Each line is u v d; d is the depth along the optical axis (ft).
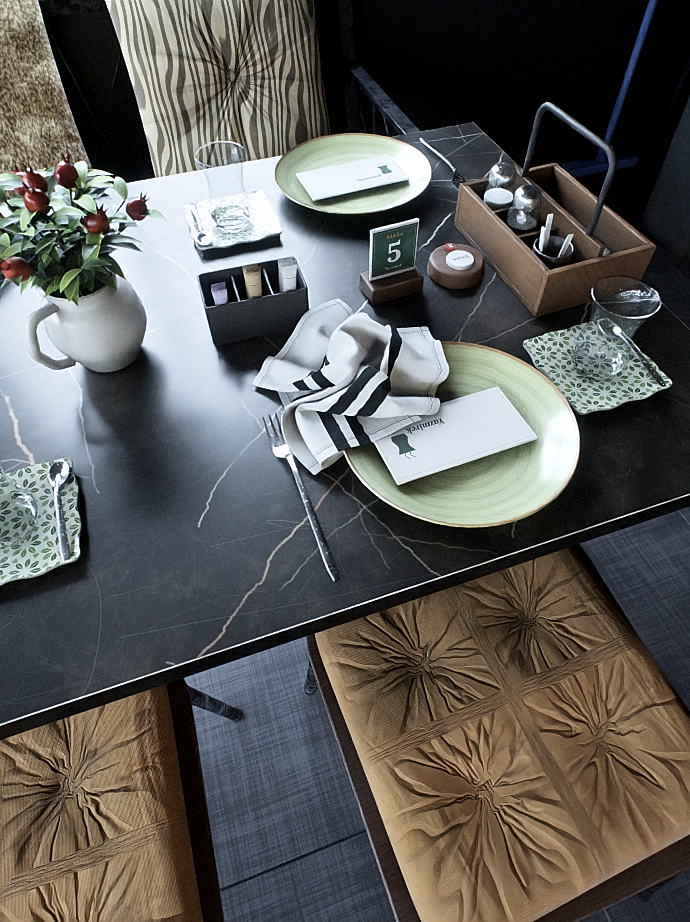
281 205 2.742
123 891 1.856
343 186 2.729
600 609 2.387
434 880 1.857
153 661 1.475
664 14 5.507
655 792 2.005
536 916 1.844
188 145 4.160
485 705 2.178
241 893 3.136
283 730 3.620
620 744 2.122
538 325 2.221
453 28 4.989
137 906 1.827
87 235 1.642
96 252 1.633
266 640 1.532
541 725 2.138
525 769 2.060
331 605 1.559
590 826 1.937
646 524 4.470
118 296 1.907
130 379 2.070
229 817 3.346
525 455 1.824
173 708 2.307
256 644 1.531
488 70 5.364
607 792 2.001
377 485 1.705
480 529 1.694
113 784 2.036
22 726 1.436
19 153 3.889
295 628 1.535
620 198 7.068
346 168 2.824
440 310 2.279
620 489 1.772
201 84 4.025
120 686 1.447
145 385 2.051
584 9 5.228
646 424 1.924
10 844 1.929
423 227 2.622
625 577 4.210
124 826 1.953
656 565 4.264
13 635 1.518
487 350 2.024
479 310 2.277
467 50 5.166
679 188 6.170
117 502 1.761
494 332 2.200
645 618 4.026
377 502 1.752
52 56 3.891
